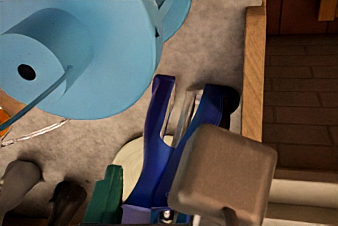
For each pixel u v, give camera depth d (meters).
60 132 0.467
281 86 0.980
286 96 0.935
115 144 0.462
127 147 0.449
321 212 0.650
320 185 0.633
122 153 0.457
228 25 0.345
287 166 0.719
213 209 0.091
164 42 0.368
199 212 0.094
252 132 0.307
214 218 0.095
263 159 0.097
